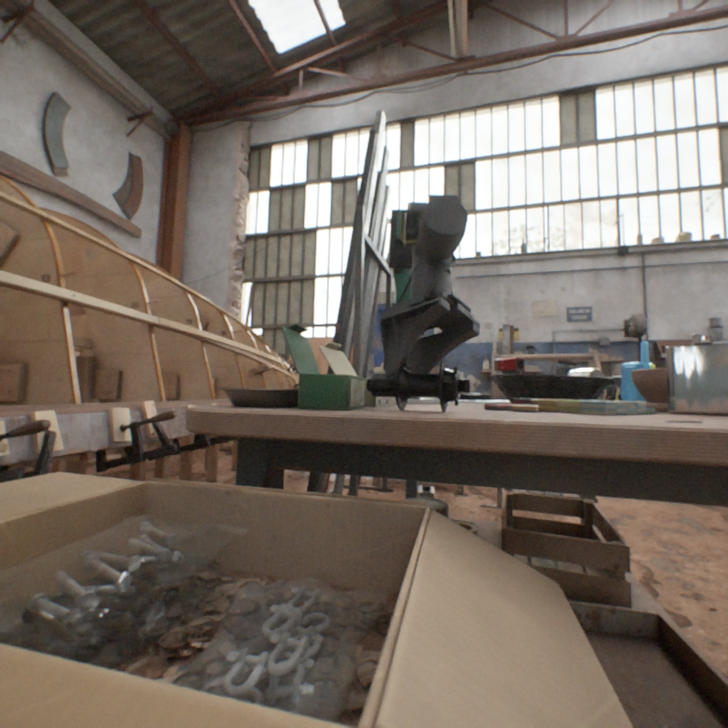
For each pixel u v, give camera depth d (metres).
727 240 4.406
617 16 5.166
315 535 0.376
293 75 6.064
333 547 0.371
